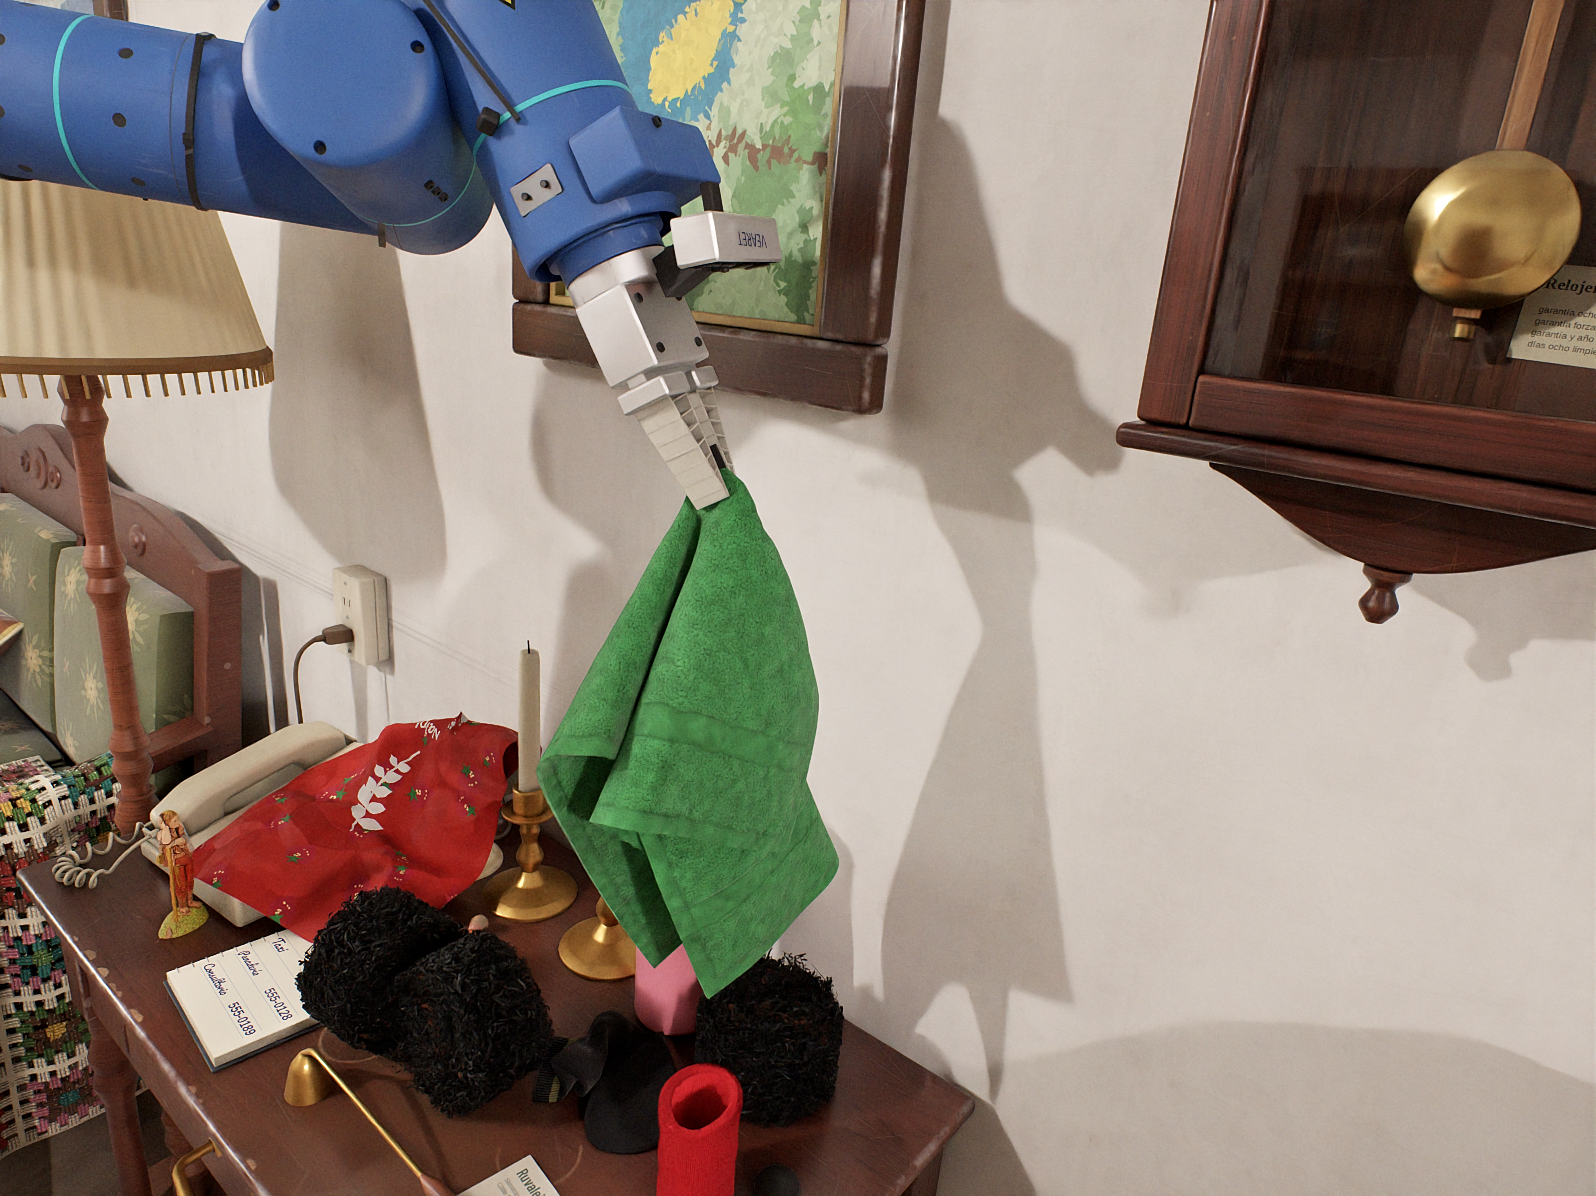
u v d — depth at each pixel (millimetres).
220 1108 729
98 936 893
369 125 525
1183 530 624
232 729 1477
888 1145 747
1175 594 635
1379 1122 617
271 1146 702
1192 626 632
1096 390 642
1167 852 672
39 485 1841
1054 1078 766
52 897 939
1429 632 550
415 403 1145
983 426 698
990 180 660
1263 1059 657
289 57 516
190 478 1603
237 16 1234
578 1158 714
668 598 619
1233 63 455
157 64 597
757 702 625
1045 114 628
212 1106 730
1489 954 561
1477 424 424
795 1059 748
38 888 950
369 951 753
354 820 988
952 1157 848
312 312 1254
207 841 962
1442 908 572
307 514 1368
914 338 719
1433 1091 594
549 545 1037
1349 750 588
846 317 714
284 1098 742
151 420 1662
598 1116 744
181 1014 811
